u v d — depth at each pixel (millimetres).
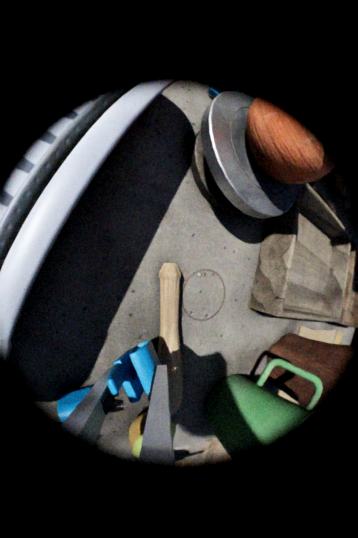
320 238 326
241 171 150
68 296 147
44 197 77
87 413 73
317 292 335
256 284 245
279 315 207
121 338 171
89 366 158
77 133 91
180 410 211
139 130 161
